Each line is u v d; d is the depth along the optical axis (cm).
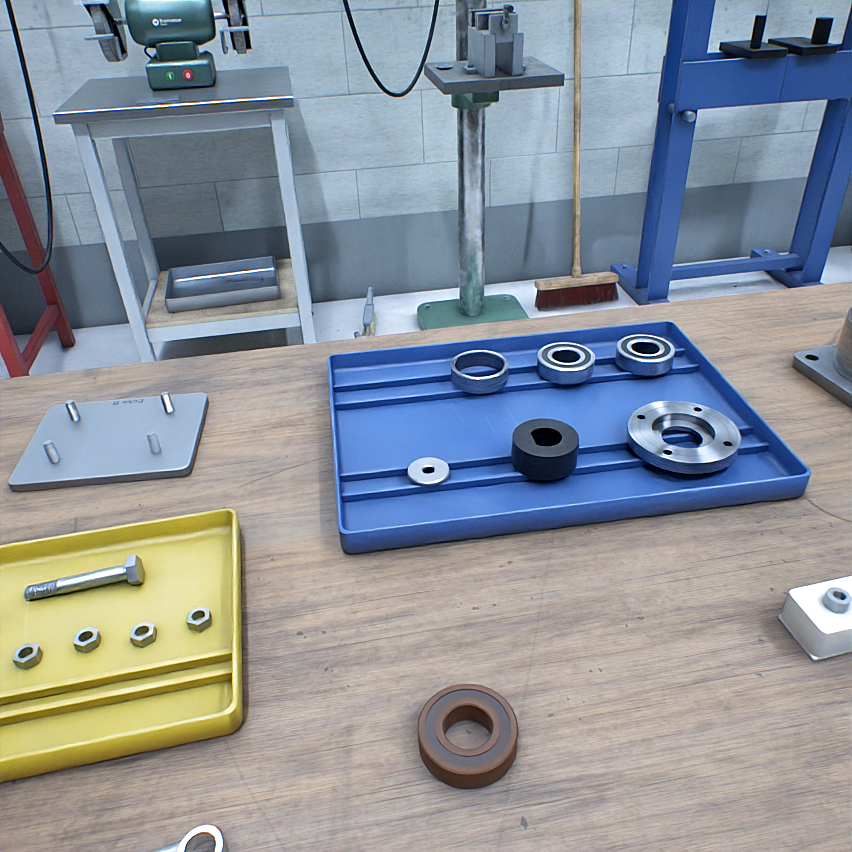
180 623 46.0
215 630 45.5
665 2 255.3
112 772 38.5
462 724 40.1
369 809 36.5
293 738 39.8
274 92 205.4
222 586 48.5
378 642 44.8
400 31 245.5
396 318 280.5
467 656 43.8
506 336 76.2
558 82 193.5
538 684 42.0
